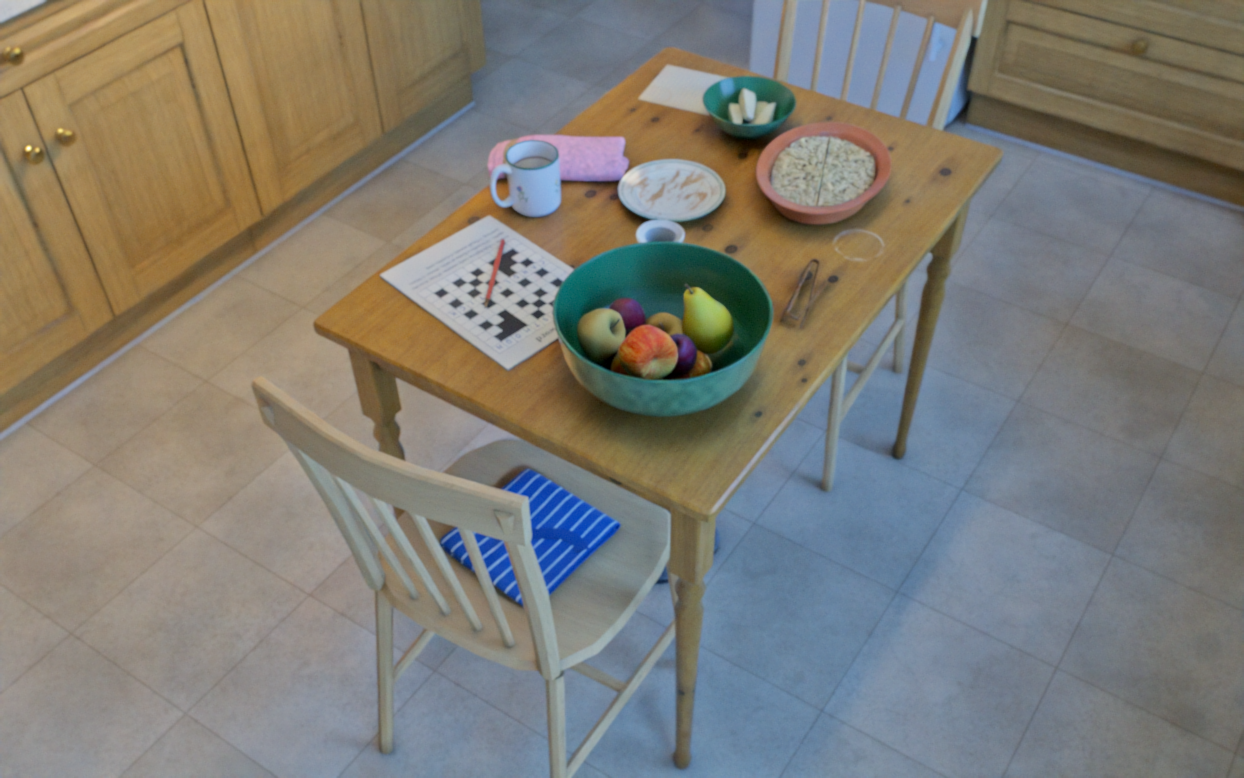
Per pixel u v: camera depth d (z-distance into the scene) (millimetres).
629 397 1505
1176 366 2731
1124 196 3193
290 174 2955
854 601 2291
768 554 2373
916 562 2353
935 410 2645
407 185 3280
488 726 2115
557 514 1862
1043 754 2061
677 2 3998
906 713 2121
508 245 1863
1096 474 2506
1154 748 2066
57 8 2270
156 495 2506
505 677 2185
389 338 1721
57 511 2480
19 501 2501
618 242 1870
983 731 2093
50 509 2484
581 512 1861
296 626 2270
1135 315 2857
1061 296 2910
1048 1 3025
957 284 2948
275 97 2816
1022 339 2803
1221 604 2273
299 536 2423
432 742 2095
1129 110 3085
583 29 3878
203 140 2695
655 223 1803
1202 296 2901
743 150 2044
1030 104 3219
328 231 3139
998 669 2181
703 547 1609
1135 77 3019
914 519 2429
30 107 2304
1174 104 3005
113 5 2370
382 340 1718
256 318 2899
